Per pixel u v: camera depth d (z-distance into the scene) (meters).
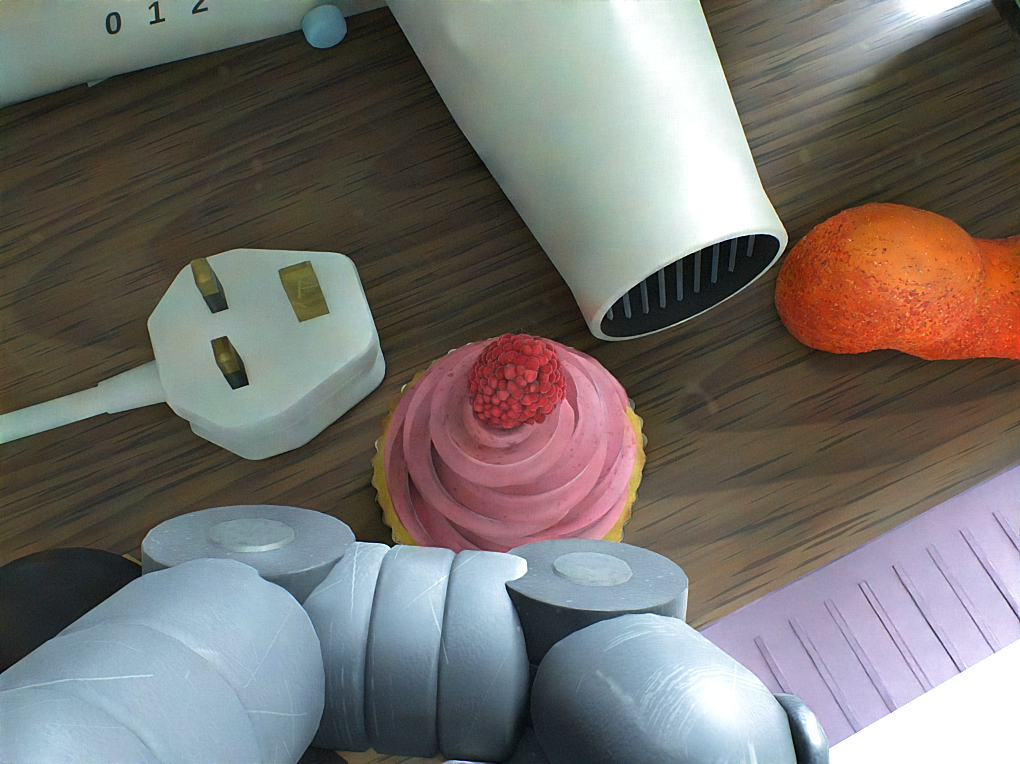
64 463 0.308
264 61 0.356
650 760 0.095
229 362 0.272
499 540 0.252
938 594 0.284
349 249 0.330
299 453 0.307
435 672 0.112
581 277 0.281
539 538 0.250
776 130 0.340
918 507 0.296
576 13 0.273
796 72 0.348
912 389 0.308
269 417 0.282
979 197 0.330
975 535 0.290
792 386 0.310
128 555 0.287
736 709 0.097
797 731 0.099
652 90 0.271
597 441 0.247
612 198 0.270
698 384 0.311
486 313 0.321
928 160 0.335
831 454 0.302
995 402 0.306
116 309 0.325
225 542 0.118
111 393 0.294
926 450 0.302
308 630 0.111
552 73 0.274
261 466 0.306
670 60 0.274
